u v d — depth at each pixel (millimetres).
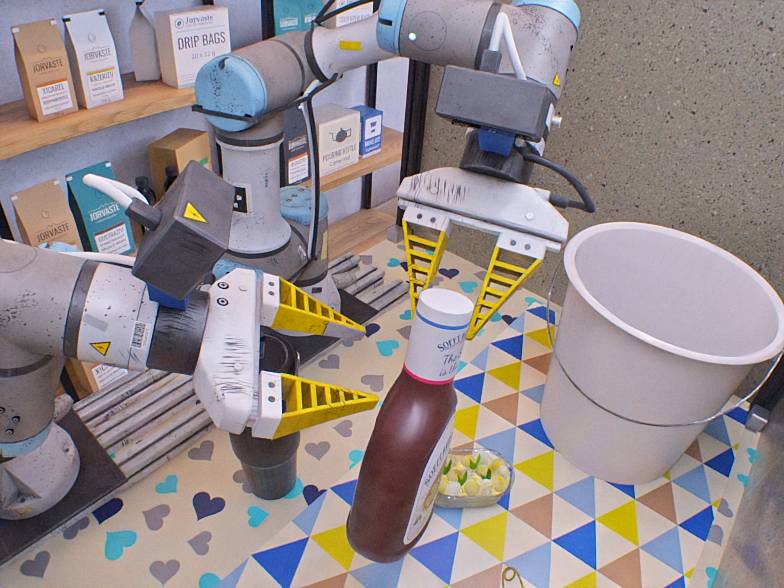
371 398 355
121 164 1492
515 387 802
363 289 961
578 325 598
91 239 1245
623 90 732
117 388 716
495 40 324
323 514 614
